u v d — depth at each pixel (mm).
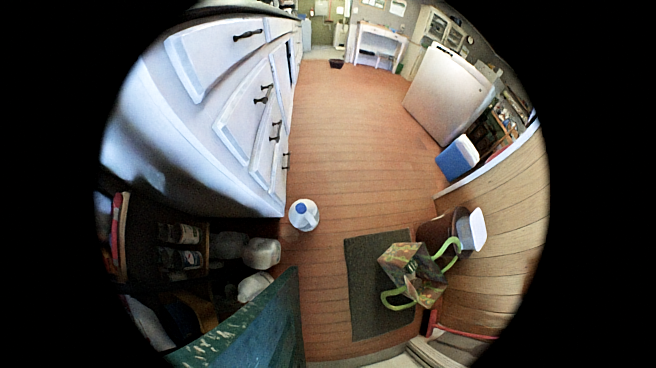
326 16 1586
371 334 520
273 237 746
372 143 1020
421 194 877
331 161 941
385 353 432
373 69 1768
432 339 347
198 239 365
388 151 1000
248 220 729
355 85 1398
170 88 52
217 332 80
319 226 781
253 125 269
